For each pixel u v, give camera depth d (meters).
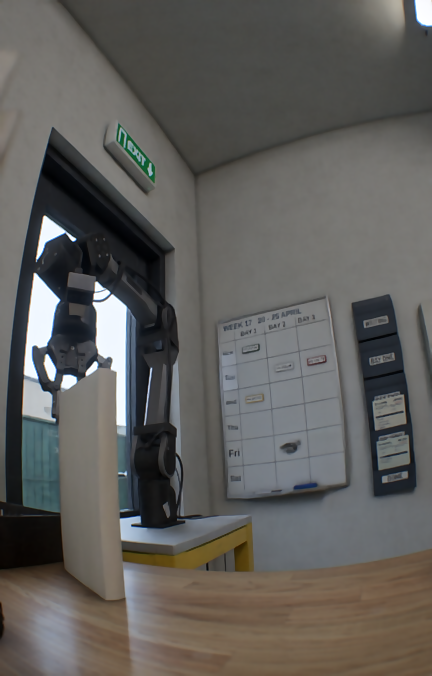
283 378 1.706
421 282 1.520
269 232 1.943
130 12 1.218
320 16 1.246
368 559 1.326
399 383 1.441
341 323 1.658
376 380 1.485
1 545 0.356
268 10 1.245
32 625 0.209
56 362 0.507
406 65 1.409
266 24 1.317
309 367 1.664
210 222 2.130
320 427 1.573
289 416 1.648
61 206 1.253
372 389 1.491
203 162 2.181
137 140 1.616
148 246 1.708
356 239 1.717
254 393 1.750
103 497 0.332
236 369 1.820
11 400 0.933
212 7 1.235
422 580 0.238
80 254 0.522
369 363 1.516
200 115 1.838
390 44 1.314
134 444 0.758
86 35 1.270
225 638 0.217
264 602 0.288
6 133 0.094
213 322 1.957
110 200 1.449
